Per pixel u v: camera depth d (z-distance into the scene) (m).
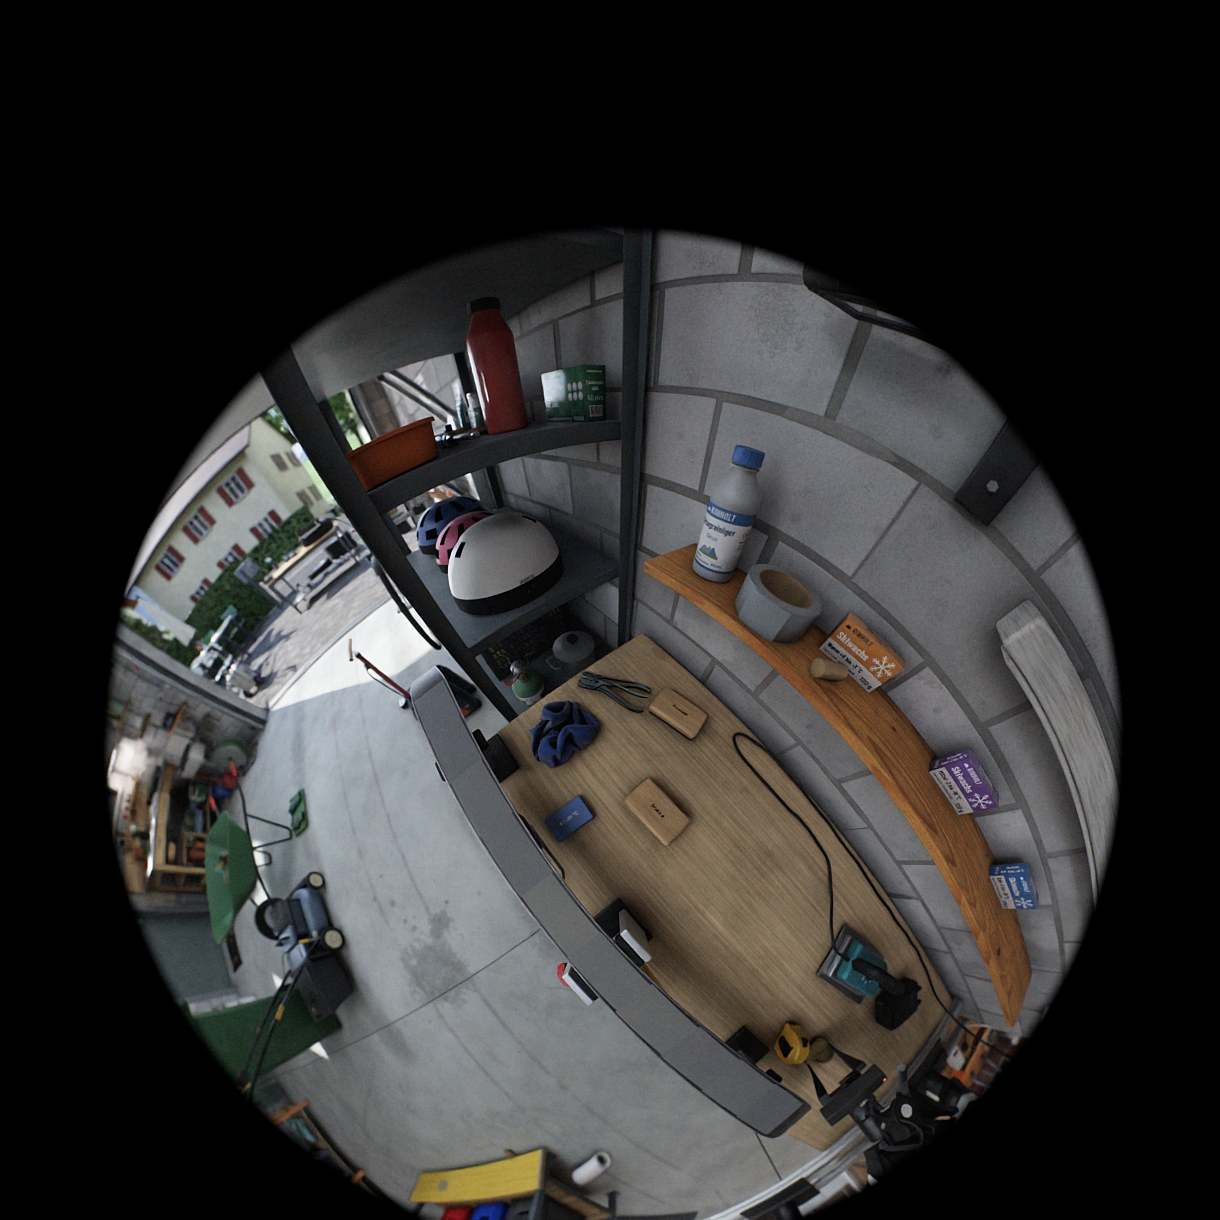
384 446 0.118
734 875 0.411
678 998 0.326
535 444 0.210
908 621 0.172
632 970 0.266
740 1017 0.301
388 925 0.993
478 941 1.012
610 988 0.256
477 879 1.139
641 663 0.588
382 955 0.914
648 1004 0.245
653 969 0.350
